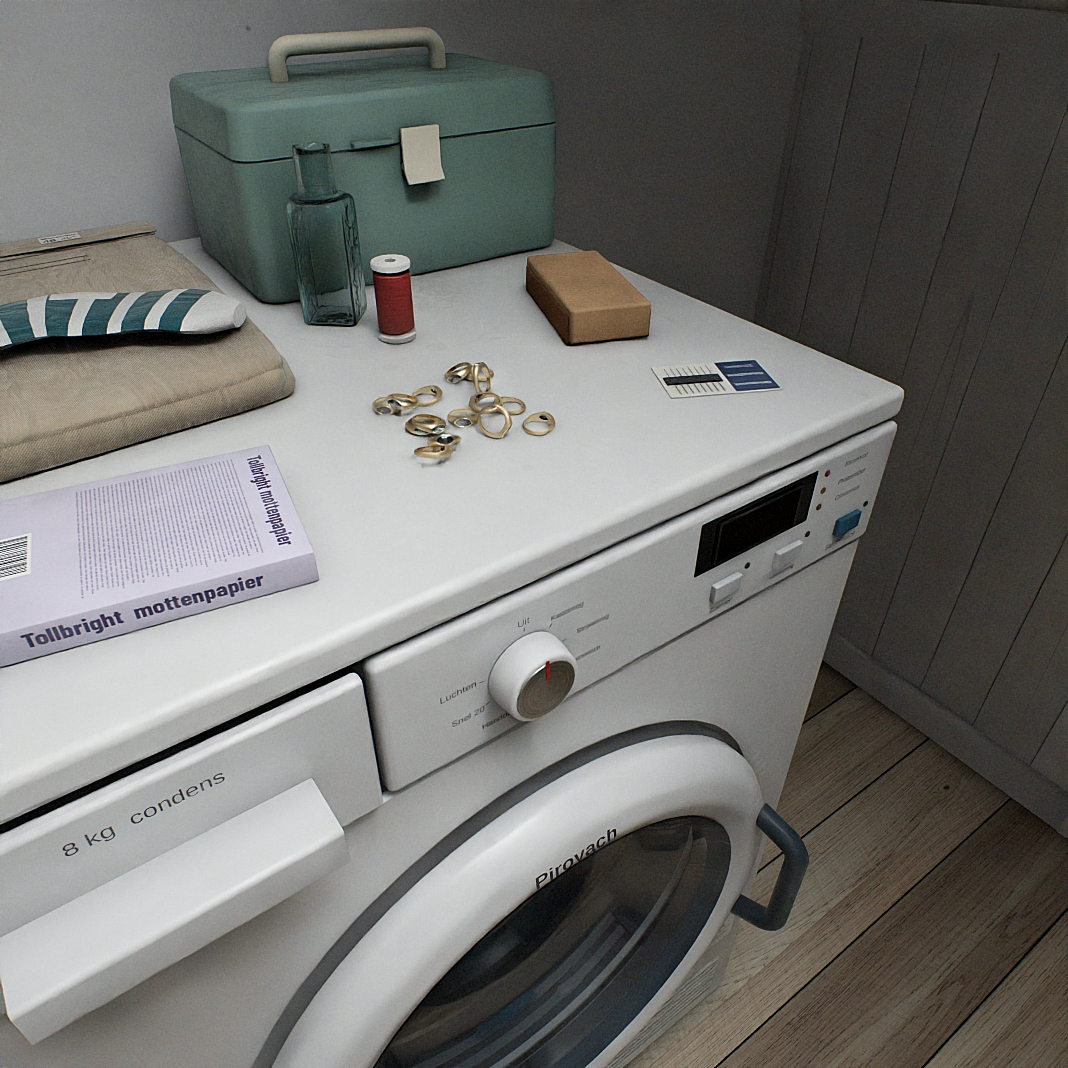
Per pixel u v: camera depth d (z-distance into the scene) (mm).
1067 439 1039
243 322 528
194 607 355
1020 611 1175
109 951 312
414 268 689
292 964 453
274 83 631
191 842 349
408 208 659
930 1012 1034
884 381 543
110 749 308
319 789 382
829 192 1189
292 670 342
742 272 1311
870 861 1199
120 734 309
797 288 1292
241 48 752
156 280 611
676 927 748
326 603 365
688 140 1113
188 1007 418
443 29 850
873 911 1139
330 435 483
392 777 417
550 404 515
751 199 1241
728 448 474
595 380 542
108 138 727
